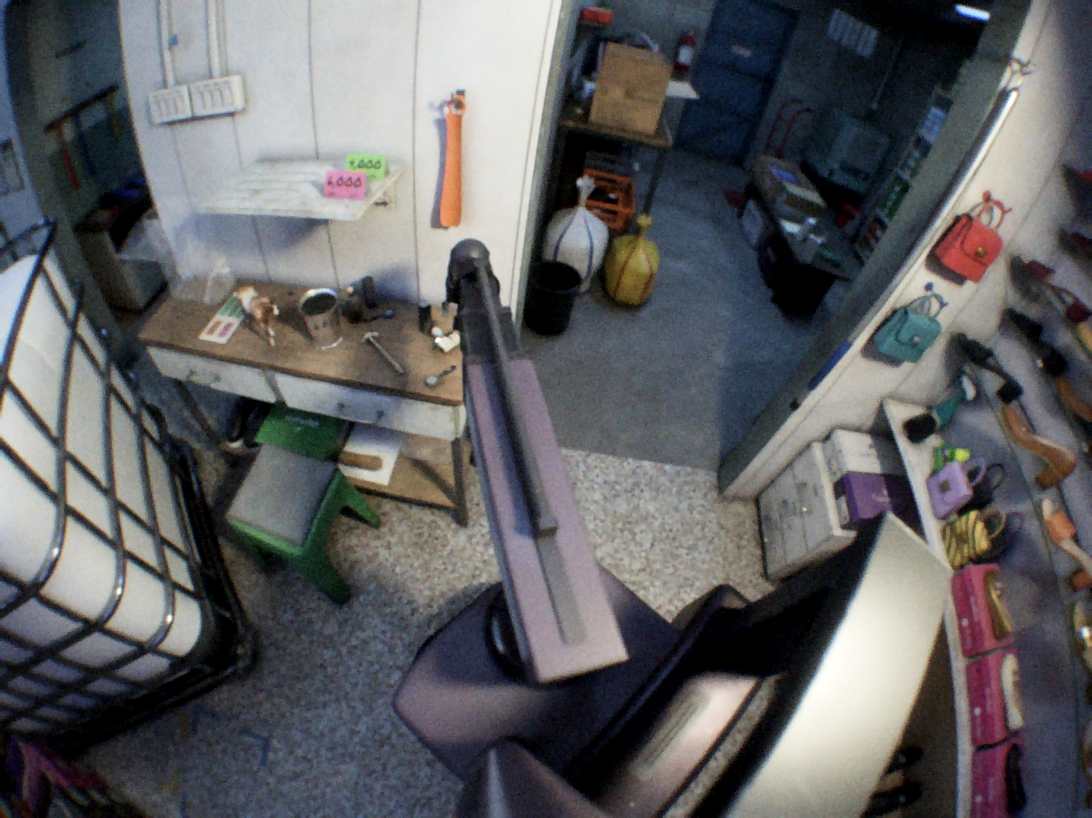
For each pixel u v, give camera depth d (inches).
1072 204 25.12
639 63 72.49
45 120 32.92
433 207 37.90
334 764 37.34
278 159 33.42
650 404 83.04
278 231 39.83
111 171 59.79
